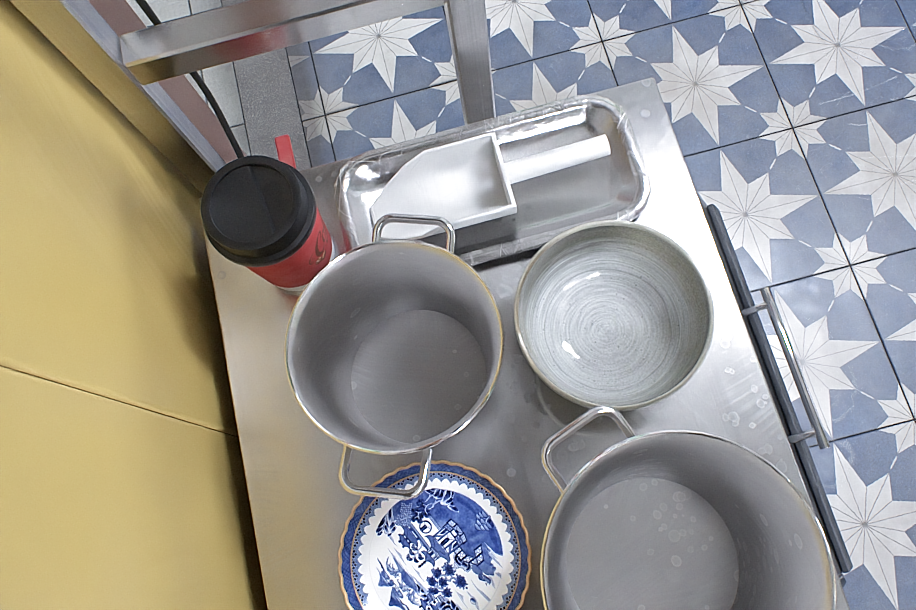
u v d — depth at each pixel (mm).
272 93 1703
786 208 1546
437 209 709
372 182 723
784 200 1551
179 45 593
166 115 665
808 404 929
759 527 555
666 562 613
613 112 711
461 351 671
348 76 1701
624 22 1686
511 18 1709
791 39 1645
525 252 697
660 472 607
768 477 494
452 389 663
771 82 1622
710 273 679
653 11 1688
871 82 1605
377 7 601
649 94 730
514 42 1693
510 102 1654
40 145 516
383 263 593
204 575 590
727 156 1585
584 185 709
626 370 650
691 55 1652
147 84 636
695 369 587
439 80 1681
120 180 629
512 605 605
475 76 723
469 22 646
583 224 625
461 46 674
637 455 535
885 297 1484
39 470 422
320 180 731
